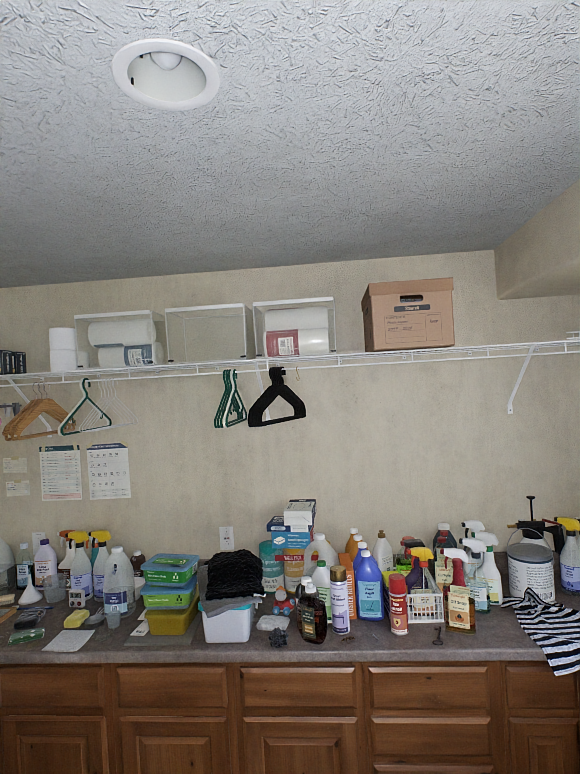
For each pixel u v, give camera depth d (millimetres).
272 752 1634
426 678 1588
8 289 2385
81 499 2349
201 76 900
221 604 1671
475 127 1100
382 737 1601
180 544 2307
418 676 1591
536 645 1579
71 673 1697
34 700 1708
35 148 1084
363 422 2231
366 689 1626
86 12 709
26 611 1990
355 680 1615
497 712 1588
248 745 1641
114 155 1135
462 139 1152
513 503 2172
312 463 2252
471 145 1184
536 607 1779
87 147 1092
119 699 1683
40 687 1706
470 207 1619
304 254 2085
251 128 1051
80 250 1851
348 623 1730
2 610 2027
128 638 1753
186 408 2305
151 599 1787
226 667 1668
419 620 1767
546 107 1033
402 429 2216
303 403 2139
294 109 988
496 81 932
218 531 2291
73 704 1695
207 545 2296
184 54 802
